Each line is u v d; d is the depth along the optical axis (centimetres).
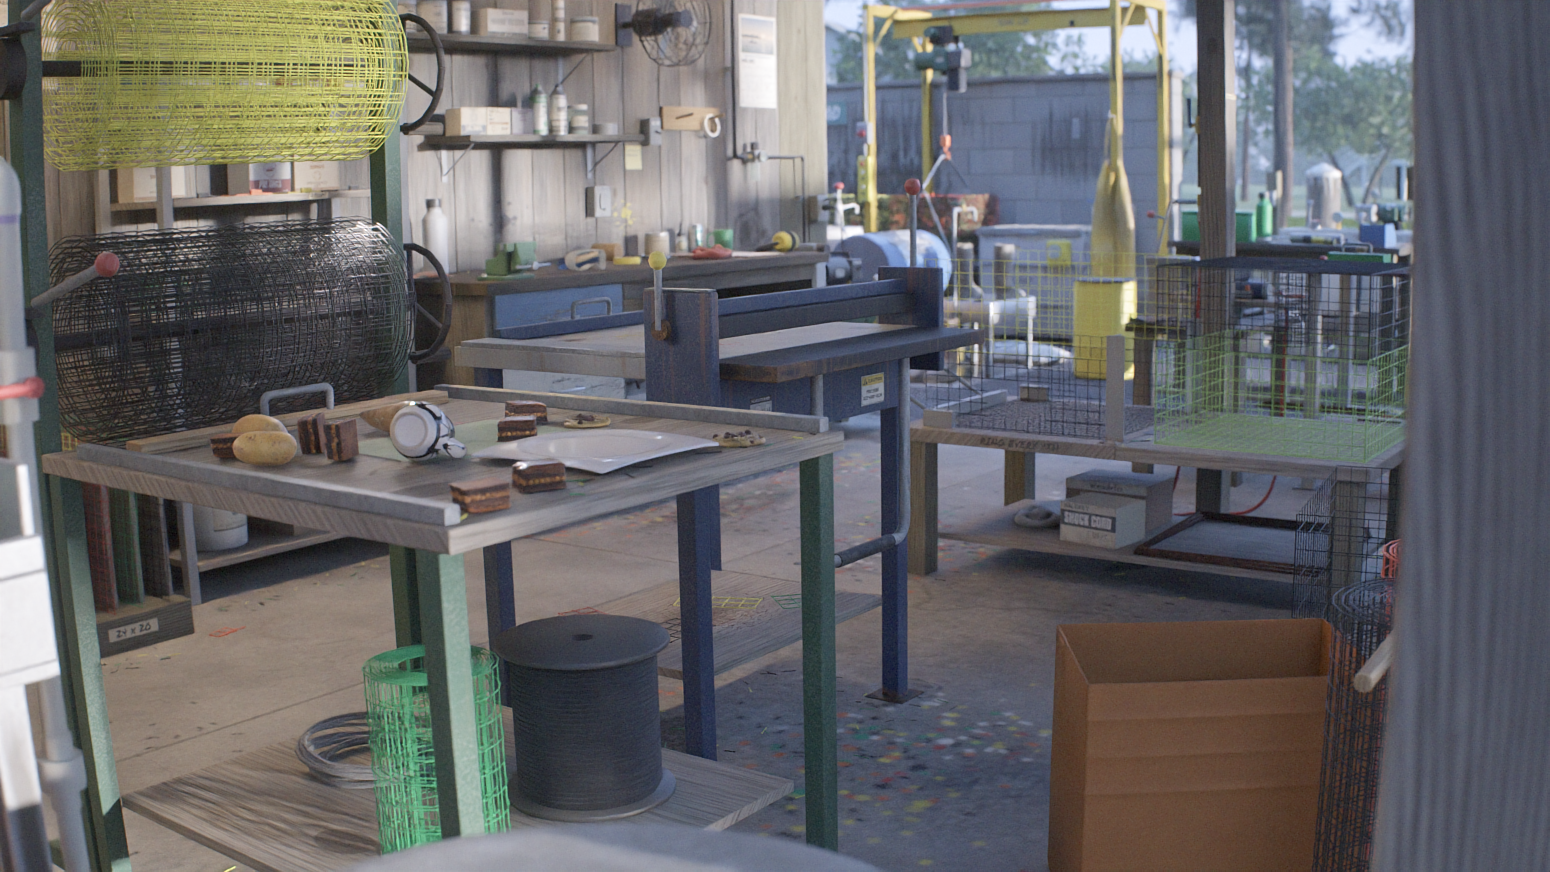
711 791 249.9
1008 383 909.8
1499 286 86.7
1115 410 436.2
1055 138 1193.8
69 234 443.3
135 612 399.4
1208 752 232.3
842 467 653.6
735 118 702.6
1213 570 428.5
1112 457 431.7
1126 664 263.8
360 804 243.0
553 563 495.4
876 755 325.3
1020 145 1211.9
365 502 187.3
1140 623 262.5
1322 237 821.2
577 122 603.9
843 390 327.1
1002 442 450.9
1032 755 322.9
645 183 664.7
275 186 487.1
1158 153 1140.8
